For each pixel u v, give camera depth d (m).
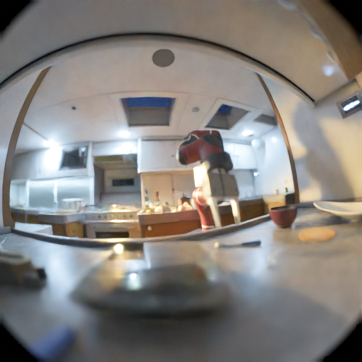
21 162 1.329
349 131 0.240
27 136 1.026
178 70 0.837
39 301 0.060
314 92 0.329
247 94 1.103
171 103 1.608
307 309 0.053
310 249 0.172
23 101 0.298
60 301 0.086
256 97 1.131
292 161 0.642
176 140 2.049
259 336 0.052
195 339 0.070
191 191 2.157
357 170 0.223
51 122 1.031
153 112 1.729
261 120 1.666
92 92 0.876
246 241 0.346
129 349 0.051
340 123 0.282
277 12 0.088
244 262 0.229
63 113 0.986
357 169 0.223
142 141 1.927
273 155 1.902
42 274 0.118
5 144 0.239
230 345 0.053
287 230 0.332
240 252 0.282
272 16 0.107
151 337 0.073
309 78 0.268
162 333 0.080
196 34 0.216
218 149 0.462
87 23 0.116
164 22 0.175
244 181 2.425
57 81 0.587
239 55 0.274
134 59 0.672
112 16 0.125
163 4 0.123
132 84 0.920
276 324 0.058
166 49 0.627
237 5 0.110
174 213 1.240
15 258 0.084
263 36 0.182
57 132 1.267
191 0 0.114
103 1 0.075
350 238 0.107
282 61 0.248
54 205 1.601
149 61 0.716
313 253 0.153
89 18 0.105
